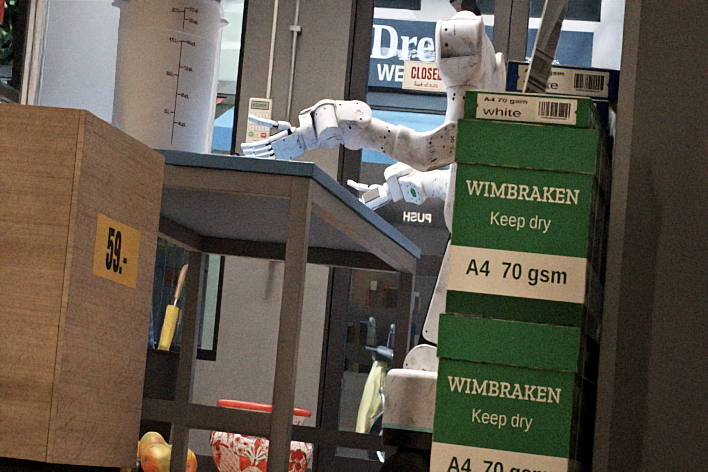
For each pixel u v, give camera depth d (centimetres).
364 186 612.1
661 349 299.2
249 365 819.5
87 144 407.7
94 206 414.3
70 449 409.5
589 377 306.0
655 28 304.9
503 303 292.8
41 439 400.5
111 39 553.9
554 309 291.0
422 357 533.7
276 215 557.3
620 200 303.1
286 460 465.9
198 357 832.8
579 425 299.5
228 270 826.3
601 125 308.3
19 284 405.4
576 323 290.0
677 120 302.4
